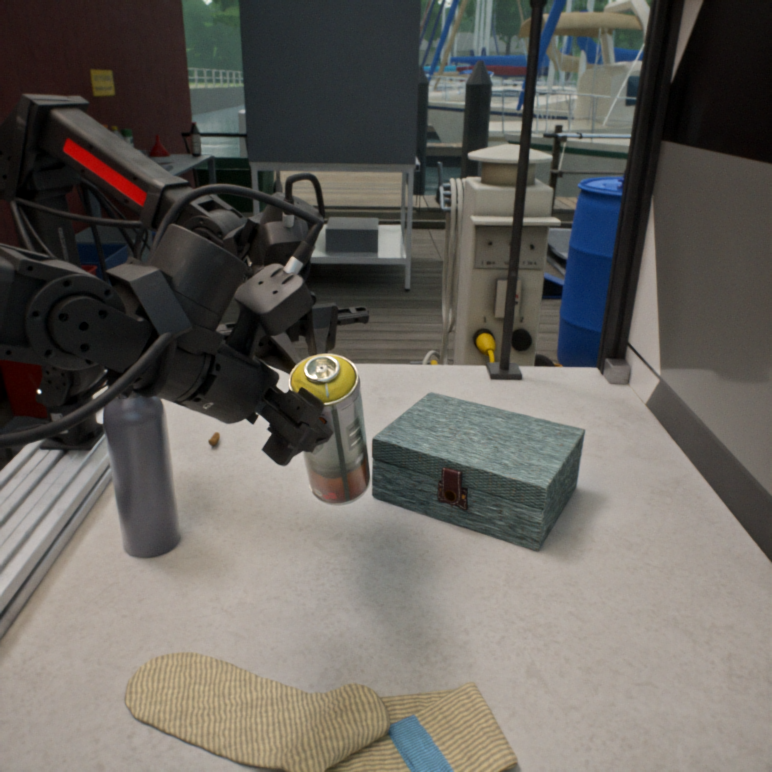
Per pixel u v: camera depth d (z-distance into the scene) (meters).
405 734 0.577
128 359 0.444
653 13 1.099
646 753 0.574
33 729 0.586
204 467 0.985
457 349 2.441
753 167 0.863
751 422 0.857
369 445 1.052
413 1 3.930
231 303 4.316
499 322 2.244
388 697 0.617
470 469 0.826
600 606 0.735
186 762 0.560
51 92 3.428
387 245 4.864
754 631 0.705
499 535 0.837
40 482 0.880
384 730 0.572
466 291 2.237
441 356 2.864
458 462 0.832
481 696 0.607
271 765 0.546
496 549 0.822
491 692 0.629
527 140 1.144
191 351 0.480
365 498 0.919
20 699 0.614
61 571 0.774
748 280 0.870
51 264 0.411
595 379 1.301
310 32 3.990
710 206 0.975
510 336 1.281
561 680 0.643
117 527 0.851
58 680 0.634
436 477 0.859
